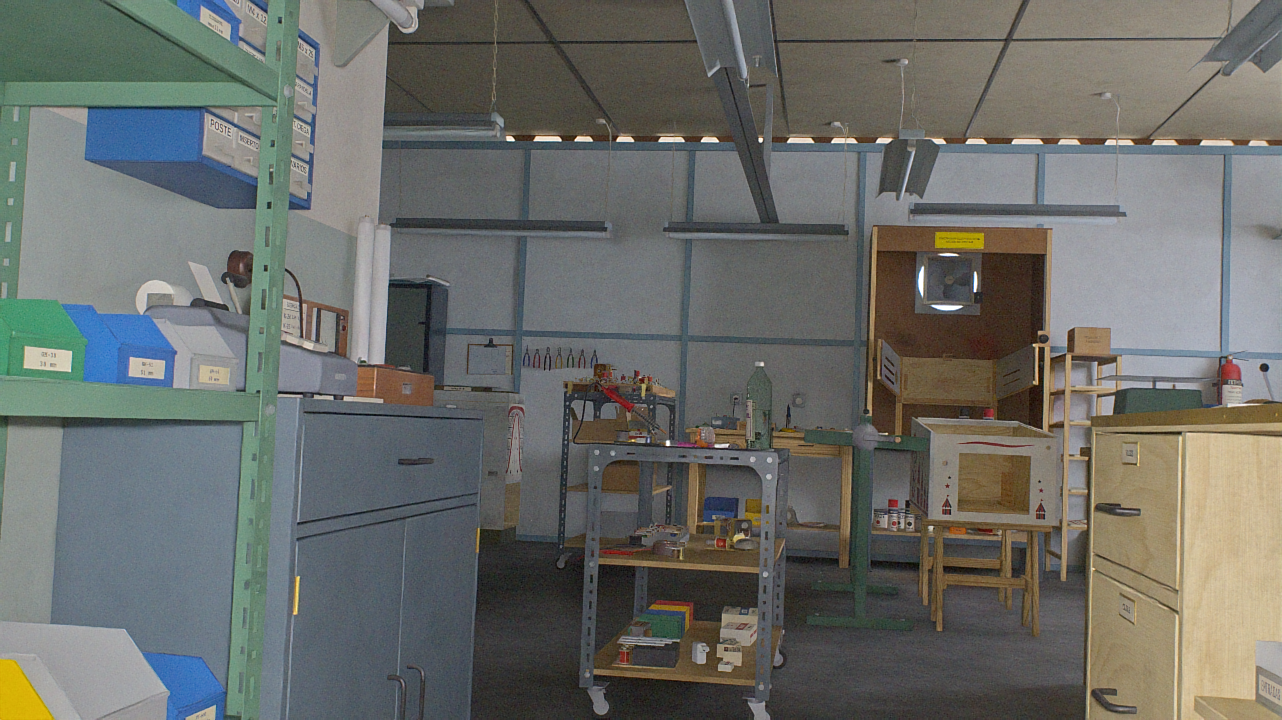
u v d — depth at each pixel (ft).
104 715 3.749
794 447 25.831
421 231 27.704
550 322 28.758
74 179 5.474
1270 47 13.423
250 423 4.728
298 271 7.785
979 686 13.808
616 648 12.576
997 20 19.787
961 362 26.948
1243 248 26.600
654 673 11.406
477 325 29.013
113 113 5.517
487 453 27.201
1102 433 5.385
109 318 4.133
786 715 12.008
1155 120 25.467
